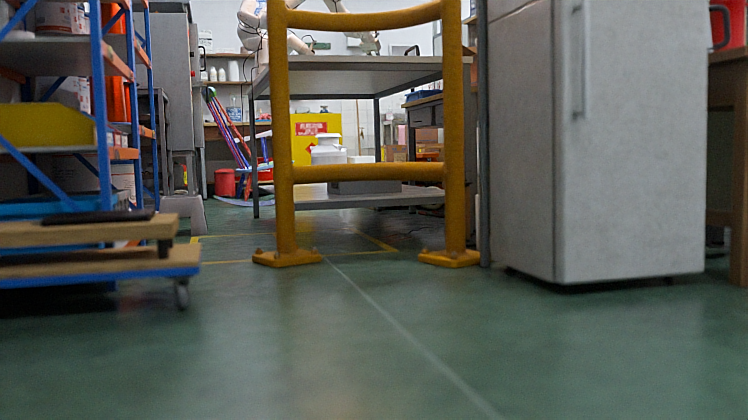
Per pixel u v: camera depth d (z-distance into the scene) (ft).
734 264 6.746
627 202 6.503
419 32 26.030
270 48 8.732
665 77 6.485
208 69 24.280
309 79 12.513
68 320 6.125
